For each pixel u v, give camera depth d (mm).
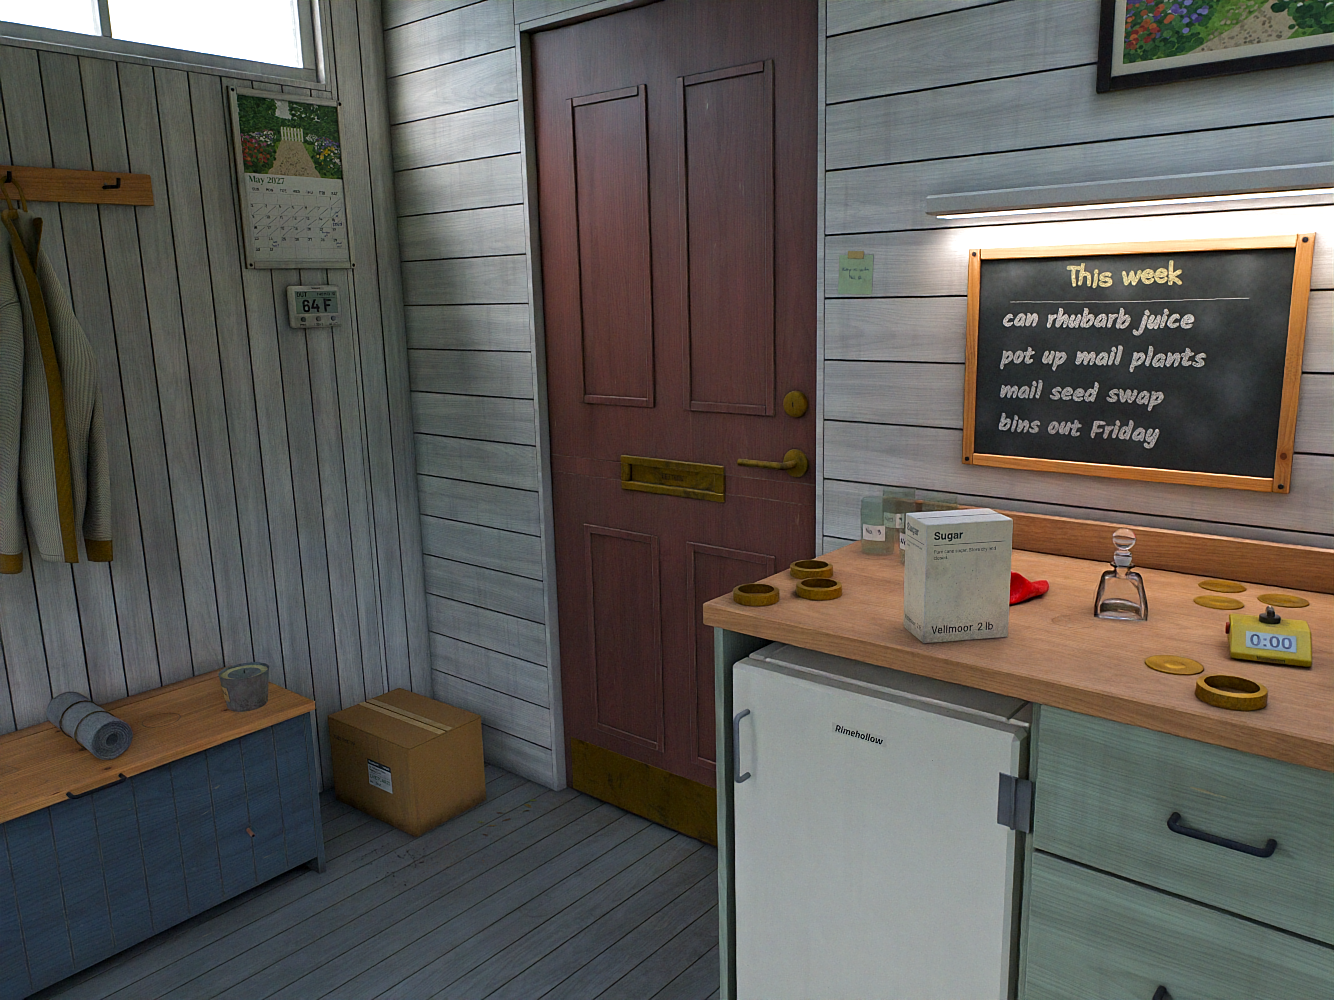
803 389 2198
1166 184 1586
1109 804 1270
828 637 1483
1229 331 1625
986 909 1422
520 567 2858
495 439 2832
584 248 2536
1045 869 1340
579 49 2436
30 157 2216
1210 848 1201
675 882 2463
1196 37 1585
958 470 1970
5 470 2137
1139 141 1669
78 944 2107
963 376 1931
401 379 3012
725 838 1726
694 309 2349
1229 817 1182
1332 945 1145
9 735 2290
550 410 2714
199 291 2528
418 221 2884
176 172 2454
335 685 2955
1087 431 1793
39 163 2230
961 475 1967
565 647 2839
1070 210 1756
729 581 2421
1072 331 1780
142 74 2371
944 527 1387
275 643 2794
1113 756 1256
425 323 2942
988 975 1438
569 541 2754
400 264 2965
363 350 2903
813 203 2105
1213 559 1683
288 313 2715
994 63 1795
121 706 2440
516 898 2415
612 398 2554
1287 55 1510
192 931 2322
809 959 1645
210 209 2526
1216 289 1627
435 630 3172
